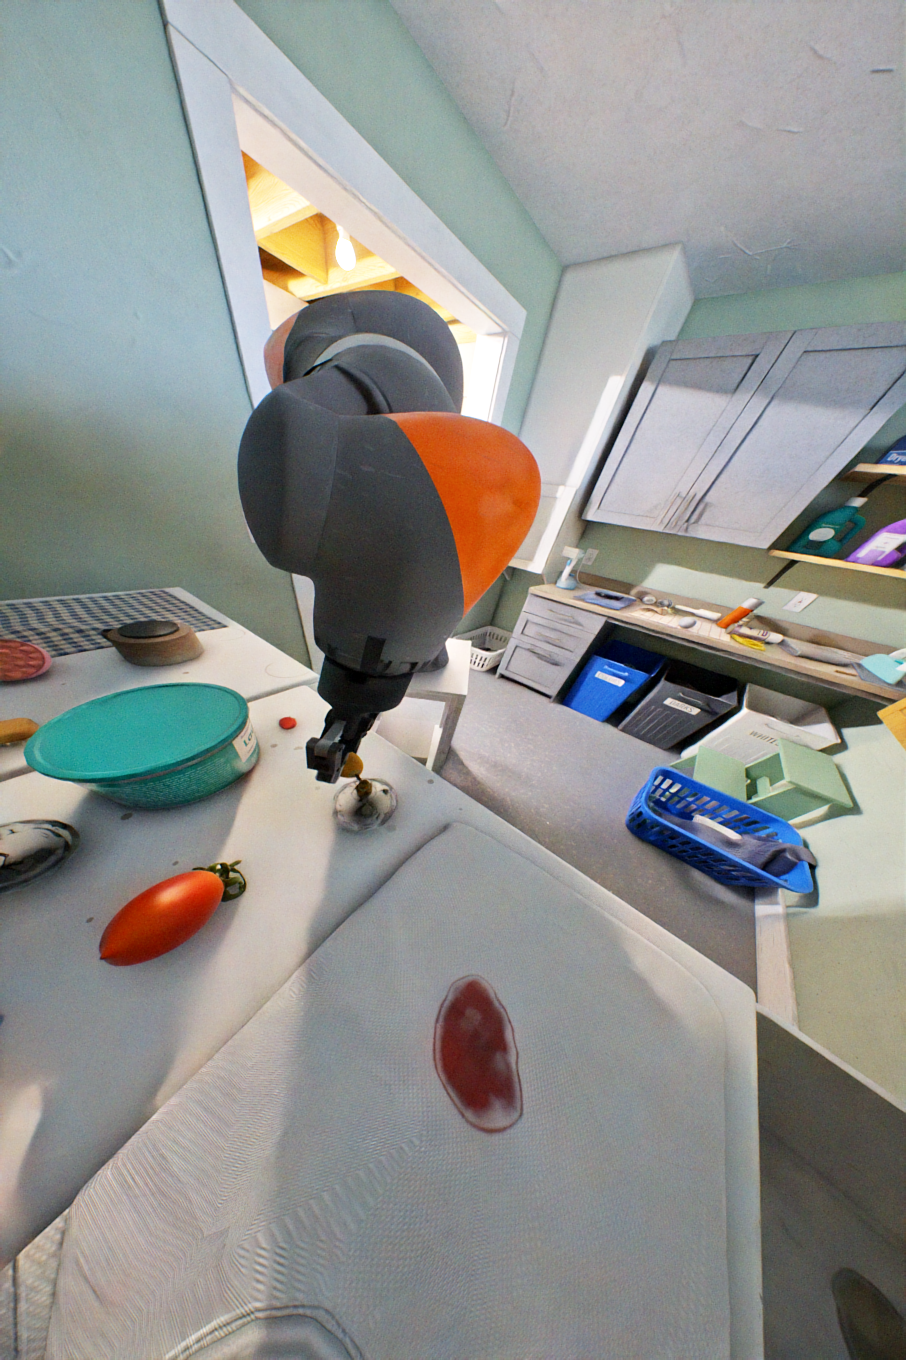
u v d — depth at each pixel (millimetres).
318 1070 184
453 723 949
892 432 1125
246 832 305
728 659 1791
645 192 866
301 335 271
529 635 1934
